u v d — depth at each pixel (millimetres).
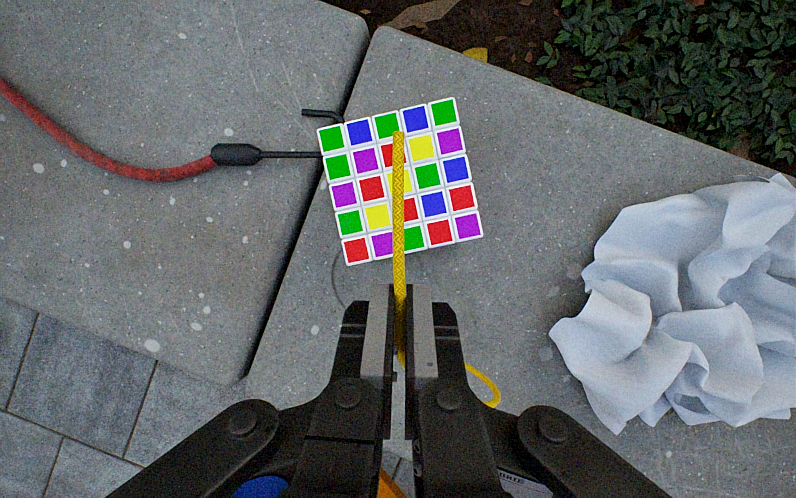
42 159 242
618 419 200
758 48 785
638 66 799
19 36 240
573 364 210
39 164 243
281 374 242
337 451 66
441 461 64
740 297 225
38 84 240
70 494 904
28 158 243
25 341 893
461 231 170
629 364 203
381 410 79
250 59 234
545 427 69
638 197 228
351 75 240
